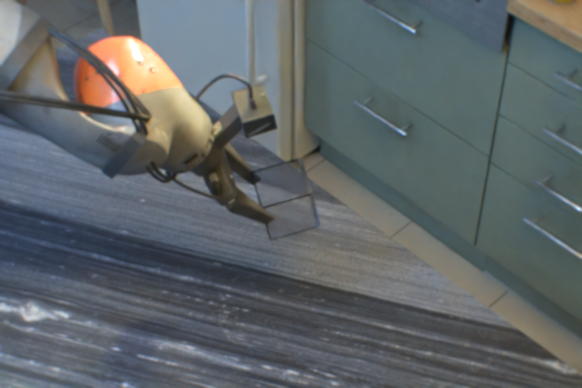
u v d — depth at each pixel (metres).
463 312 1.810
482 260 2.872
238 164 1.674
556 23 2.131
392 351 1.756
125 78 1.412
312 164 3.166
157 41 3.223
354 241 1.914
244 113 1.527
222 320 1.797
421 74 2.567
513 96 2.377
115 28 3.589
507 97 2.393
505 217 2.606
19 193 1.989
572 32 2.113
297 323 1.793
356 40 2.682
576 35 2.110
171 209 1.964
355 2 2.611
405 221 3.018
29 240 1.913
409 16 2.494
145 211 1.960
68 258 1.886
